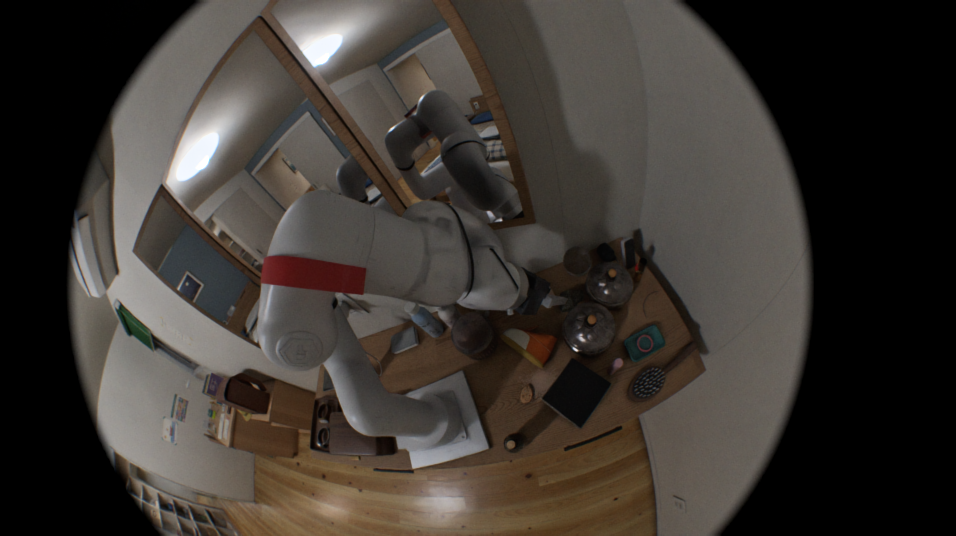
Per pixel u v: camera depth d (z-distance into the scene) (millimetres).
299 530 904
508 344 506
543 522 604
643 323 374
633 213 452
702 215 222
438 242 208
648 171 345
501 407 442
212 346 801
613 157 338
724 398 172
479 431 421
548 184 396
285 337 143
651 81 169
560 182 392
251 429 1172
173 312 548
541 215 455
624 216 461
